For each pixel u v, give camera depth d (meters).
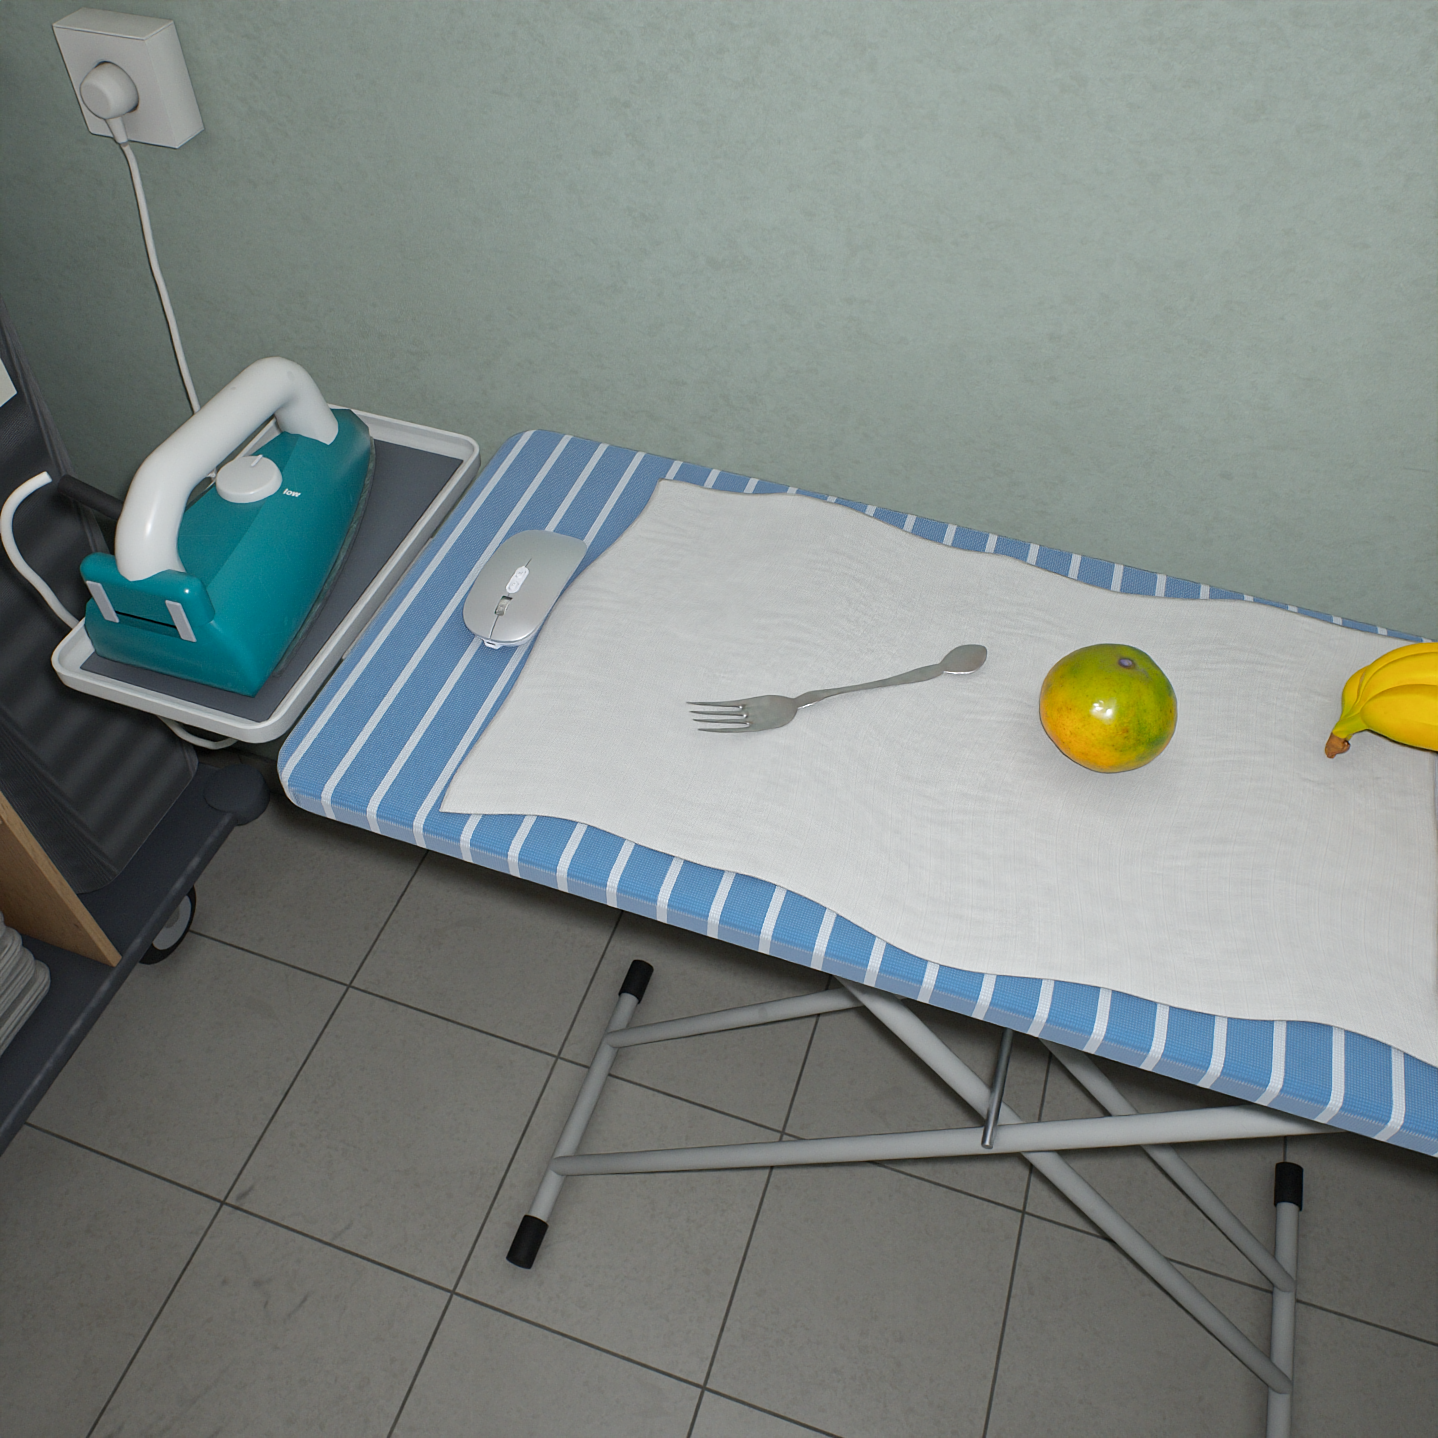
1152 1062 0.615
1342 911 0.659
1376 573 0.914
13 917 1.375
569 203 0.904
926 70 0.753
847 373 0.937
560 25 0.806
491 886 1.677
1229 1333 1.191
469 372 1.060
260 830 1.727
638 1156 1.287
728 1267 1.360
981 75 0.744
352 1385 1.271
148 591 0.687
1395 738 0.673
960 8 0.720
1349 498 0.875
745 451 1.026
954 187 0.802
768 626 0.789
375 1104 1.471
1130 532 0.960
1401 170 0.706
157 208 1.035
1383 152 0.702
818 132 0.804
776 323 0.924
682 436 1.037
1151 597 0.814
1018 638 0.788
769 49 0.774
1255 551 0.935
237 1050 1.511
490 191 0.918
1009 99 0.749
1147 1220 1.405
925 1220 1.400
